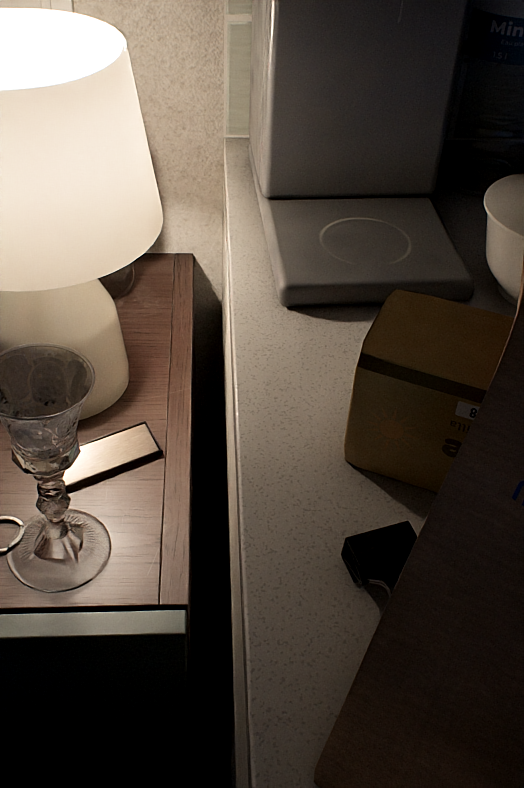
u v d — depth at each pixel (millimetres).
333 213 605
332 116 576
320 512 420
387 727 328
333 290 540
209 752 1238
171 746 599
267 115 573
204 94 709
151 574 532
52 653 509
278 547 402
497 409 367
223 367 806
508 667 340
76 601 515
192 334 729
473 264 595
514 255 522
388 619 350
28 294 580
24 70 576
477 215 647
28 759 600
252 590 383
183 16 666
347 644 365
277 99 564
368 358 396
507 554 355
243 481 433
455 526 359
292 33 536
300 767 324
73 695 544
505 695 335
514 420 365
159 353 697
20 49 564
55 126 465
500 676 339
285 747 329
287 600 380
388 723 329
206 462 1011
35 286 511
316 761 326
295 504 423
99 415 639
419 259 564
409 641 346
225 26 670
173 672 531
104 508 571
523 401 367
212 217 788
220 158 749
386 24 538
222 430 886
